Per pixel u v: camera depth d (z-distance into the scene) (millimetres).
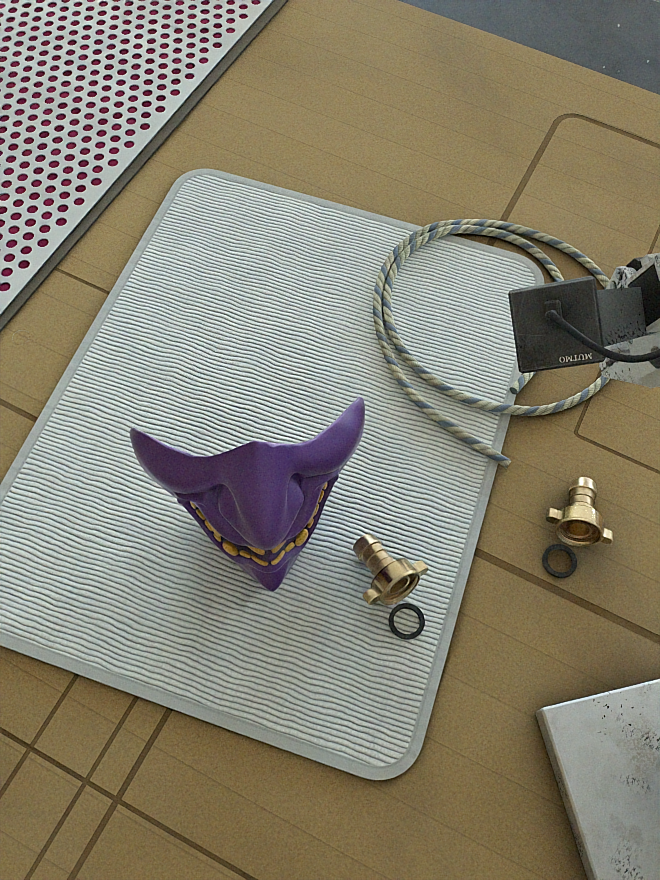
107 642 526
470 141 750
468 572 556
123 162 716
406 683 521
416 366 623
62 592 539
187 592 543
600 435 613
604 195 725
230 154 731
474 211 710
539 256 682
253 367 625
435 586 551
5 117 739
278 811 487
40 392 612
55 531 559
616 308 395
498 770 502
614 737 497
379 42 809
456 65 798
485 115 766
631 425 618
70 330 639
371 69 790
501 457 589
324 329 643
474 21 852
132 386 613
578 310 391
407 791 495
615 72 823
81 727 505
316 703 513
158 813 484
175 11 815
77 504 568
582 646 539
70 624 530
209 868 471
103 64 773
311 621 537
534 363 401
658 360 435
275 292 658
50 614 532
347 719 509
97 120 738
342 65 791
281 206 700
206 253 674
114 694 515
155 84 763
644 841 470
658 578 563
